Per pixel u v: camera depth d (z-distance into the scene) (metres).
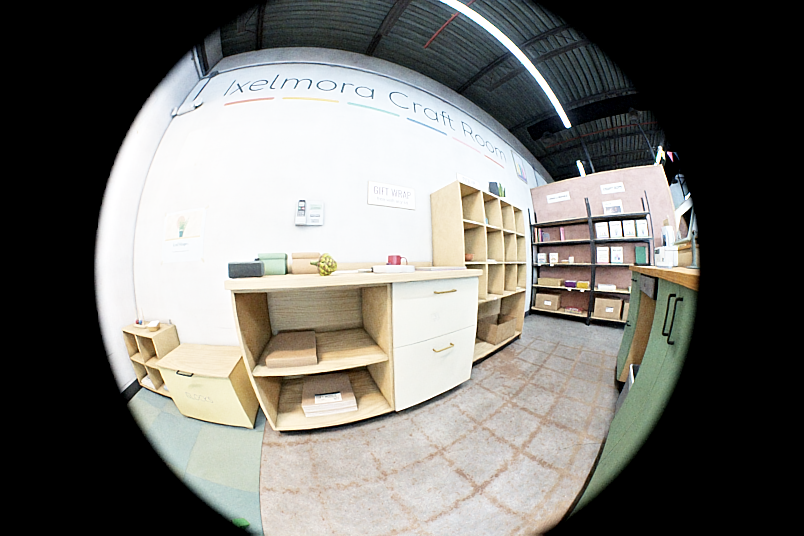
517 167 2.393
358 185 1.207
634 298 0.453
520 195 2.367
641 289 0.321
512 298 1.866
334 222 1.143
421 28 0.722
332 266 0.679
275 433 0.551
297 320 1.032
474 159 1.811
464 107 1.946
